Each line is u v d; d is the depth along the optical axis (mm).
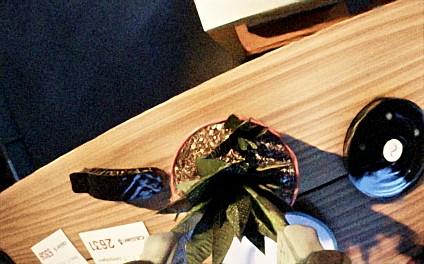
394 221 244
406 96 219
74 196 288
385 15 207
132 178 235
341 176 247
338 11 872
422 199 235
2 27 1222
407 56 211
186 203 159
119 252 292
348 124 232
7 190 308
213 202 152
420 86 215
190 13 1088
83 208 289
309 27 899
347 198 246
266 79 235
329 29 219
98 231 290
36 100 1271
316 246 74
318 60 225
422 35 204
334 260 63
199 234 135
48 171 287
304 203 252
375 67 219
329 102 231
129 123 260
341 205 248
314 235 80
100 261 300
